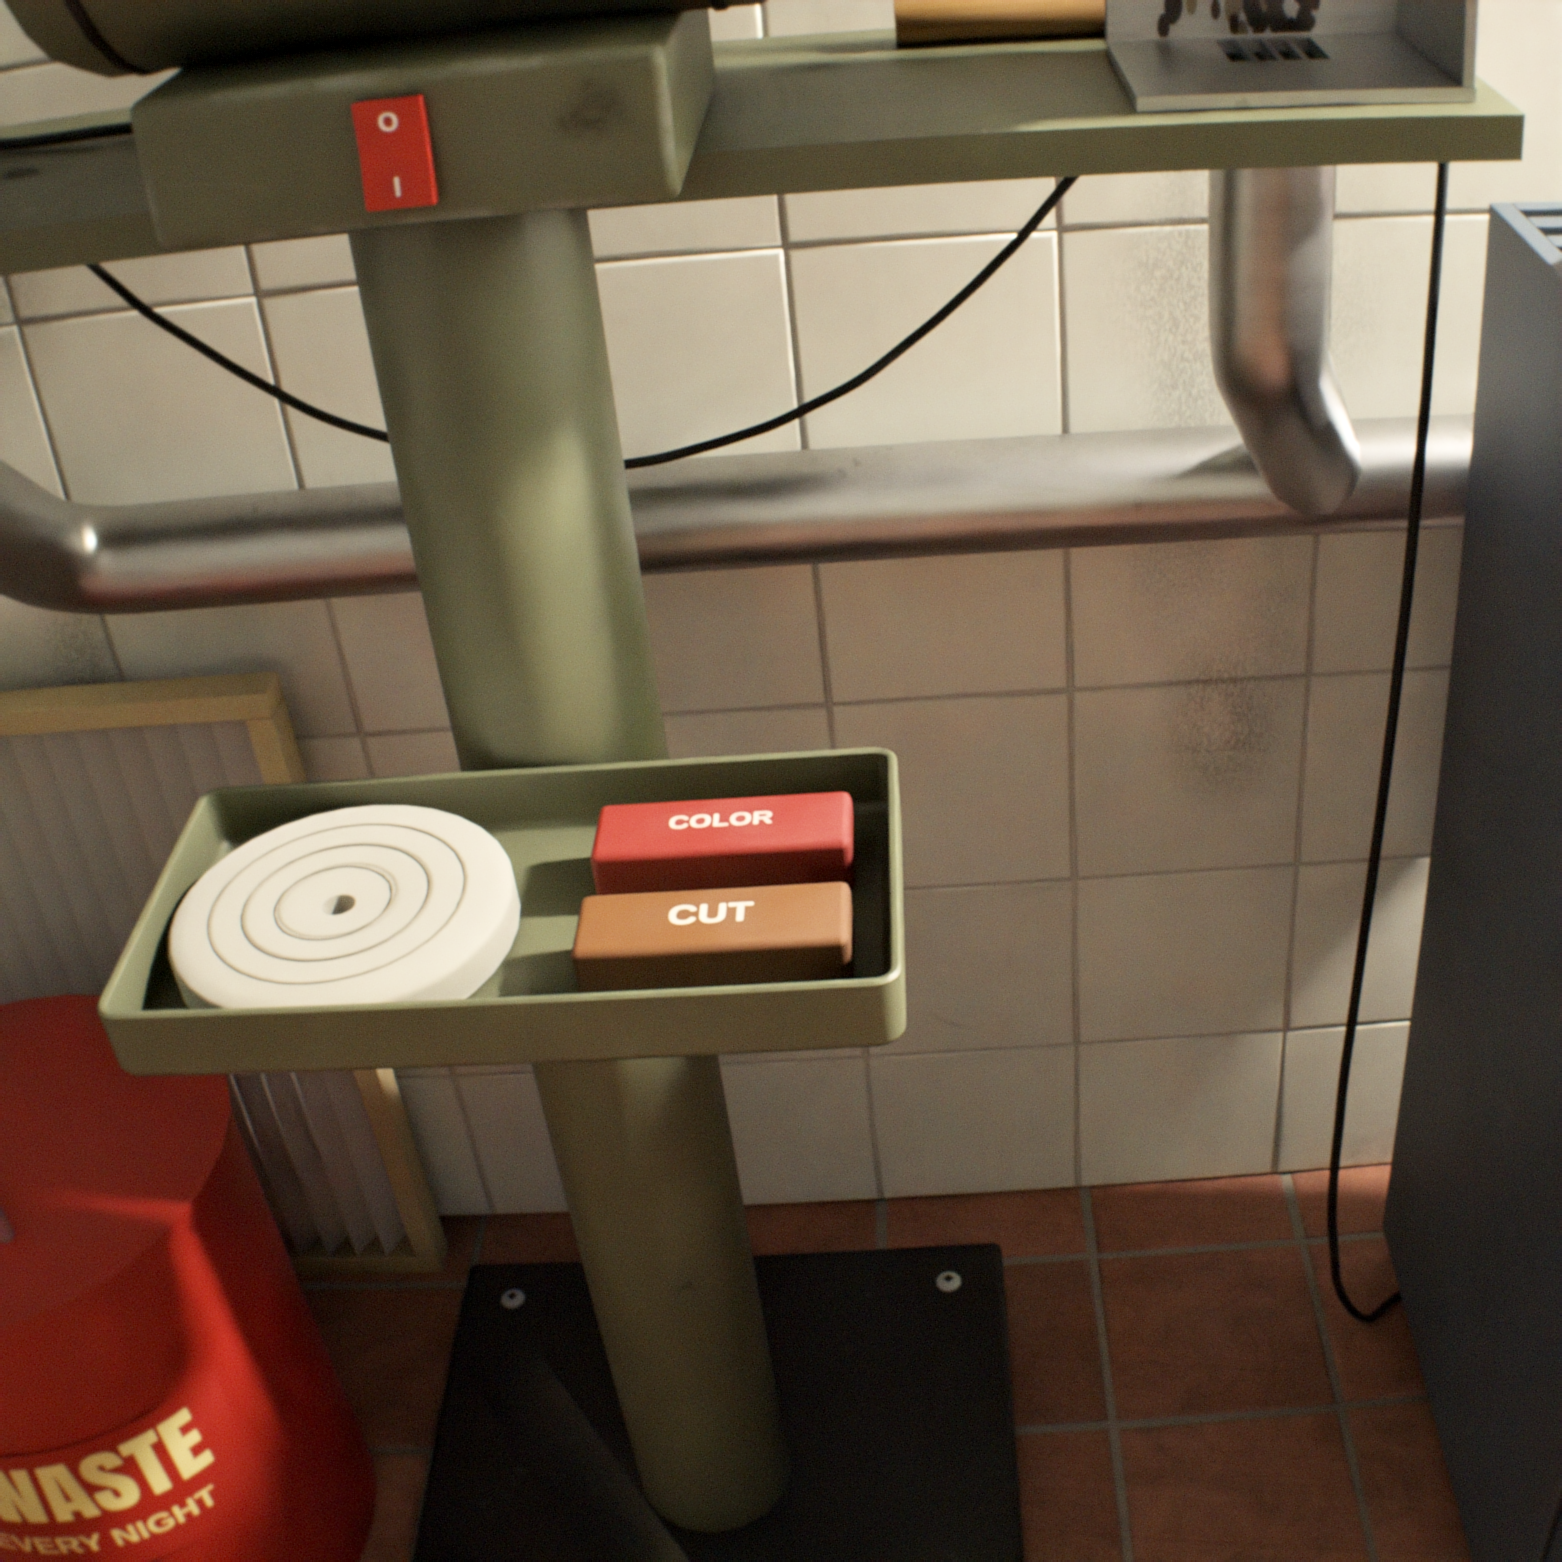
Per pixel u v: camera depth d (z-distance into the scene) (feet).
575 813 2.813
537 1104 4.591
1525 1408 3.265
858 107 2.543
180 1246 3.243
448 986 2.451
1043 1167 4.735
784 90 2.660
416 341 2.435
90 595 3.513
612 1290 3.469
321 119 2.128
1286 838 4.185
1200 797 4.119
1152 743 4.040
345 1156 4.520
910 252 3.442
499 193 2.186
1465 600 3.459
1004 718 4.000
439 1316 4.526
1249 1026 4.488
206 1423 3.380
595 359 2.564
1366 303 3.504
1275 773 4.089
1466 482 3.451
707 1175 3.350
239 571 3.504
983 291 3.485
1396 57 2.577
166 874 2.604
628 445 3.643
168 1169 3.298
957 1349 4.264
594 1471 4.020
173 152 2.142
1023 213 3.403
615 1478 4.002
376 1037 2.359
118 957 4.166
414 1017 2.341
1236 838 4.182
